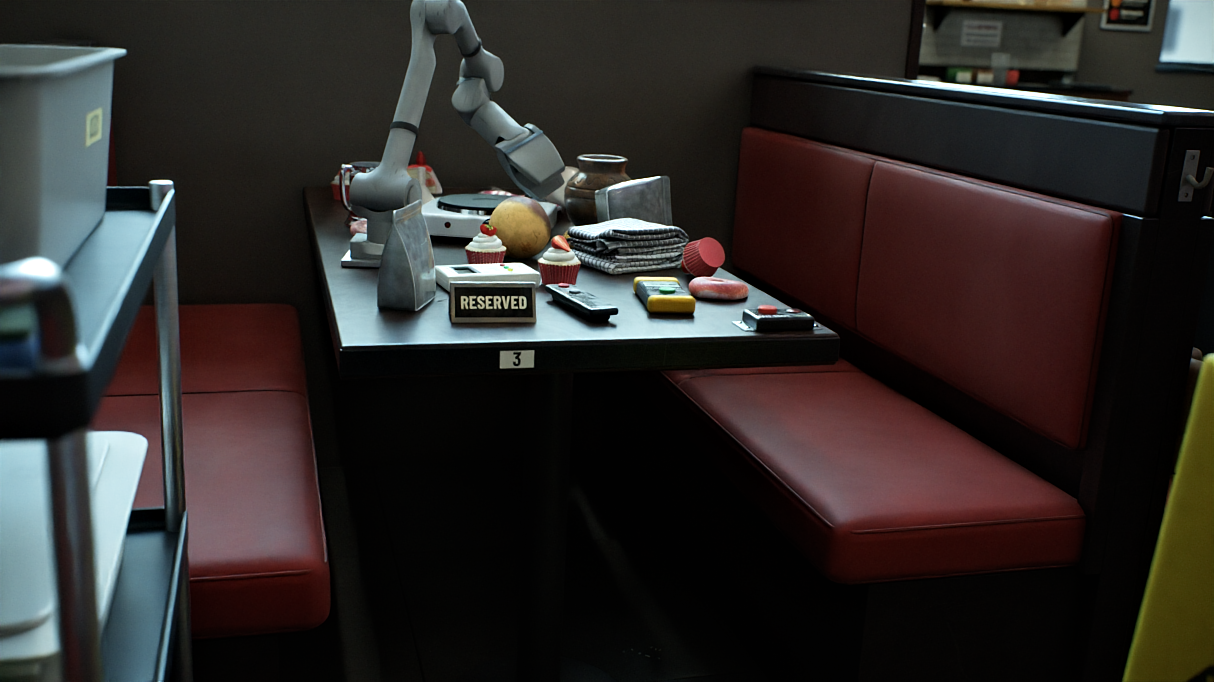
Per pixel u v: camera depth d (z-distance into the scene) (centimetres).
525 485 194.6
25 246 85.6
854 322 254.2
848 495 184.6
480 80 227.6
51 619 94.8
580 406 323.1
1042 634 191.5
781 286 289.5
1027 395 195.4
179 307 281.7
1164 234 174.3
